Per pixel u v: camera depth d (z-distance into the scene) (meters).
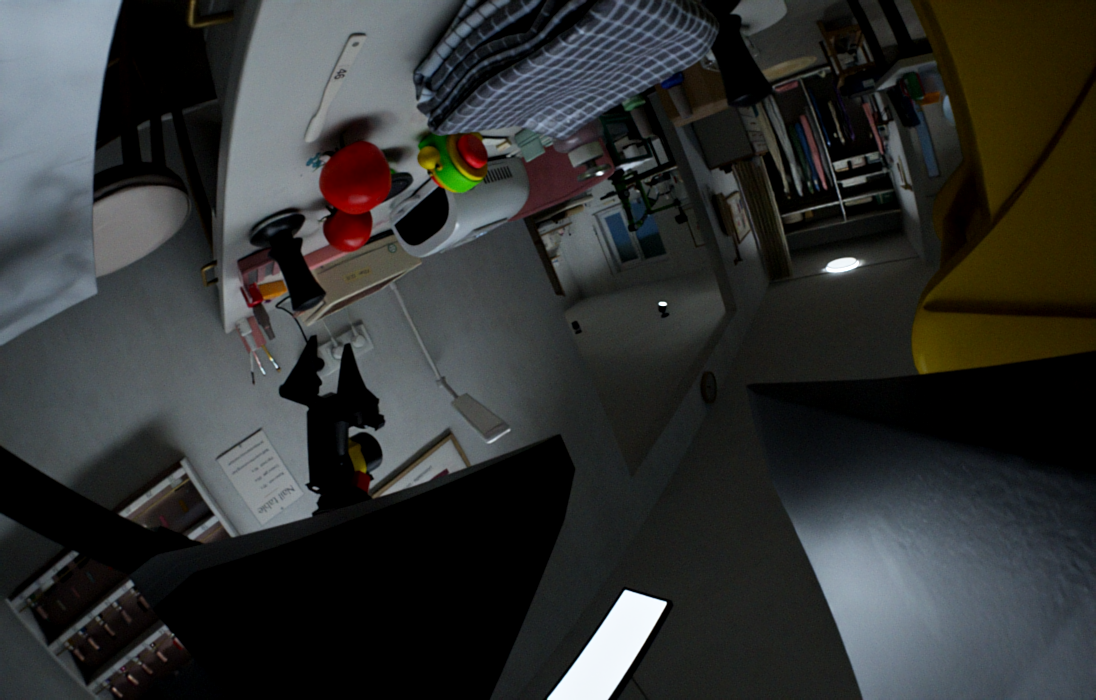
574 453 1.714
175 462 0.701
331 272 0.670
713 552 1.656
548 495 0.077
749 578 1.431
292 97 0.186
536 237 4.740
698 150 3.378
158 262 0.701
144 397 0.661
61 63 0.064
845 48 2.117
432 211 0.717
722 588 1.453
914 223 3.126
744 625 1.242
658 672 1.219
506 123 0.267
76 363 0.524
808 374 2.560
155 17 0.398
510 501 0.067
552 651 1.493
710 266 6.602
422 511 0.051
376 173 0.280
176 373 0.730
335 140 0.276
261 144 0.214
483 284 1.456
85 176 0.146
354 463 0.497
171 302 0.728
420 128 0.344
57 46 0.055
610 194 4.837
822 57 3.205
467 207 0.553
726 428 2.488
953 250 0.528
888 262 3.511
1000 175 0.234
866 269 3.642
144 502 0.581
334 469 0.461
